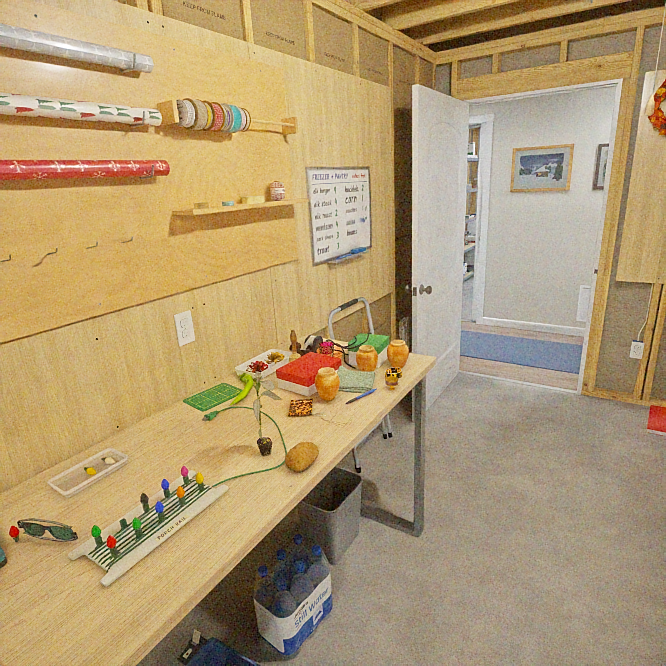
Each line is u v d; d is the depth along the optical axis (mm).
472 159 6212
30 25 1025
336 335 2444
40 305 1124
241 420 1381
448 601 1709
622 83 2576
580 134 3862
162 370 1479
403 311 3178
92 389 1282
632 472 2364
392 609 1690
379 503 2254
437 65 3120
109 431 1344
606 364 3148
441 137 2687
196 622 1682
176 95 1375
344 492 2065
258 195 1739
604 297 2954
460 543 1977
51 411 1192
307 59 1944
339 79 2119
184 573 838
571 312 4326
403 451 2672
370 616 1668
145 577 834
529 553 1902
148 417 1432
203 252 1546
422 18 2449
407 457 2612
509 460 2528
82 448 1279
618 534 1970
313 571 1686
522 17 2529
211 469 1148
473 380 3538
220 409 1458
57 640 722
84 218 1189
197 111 1329
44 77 1064
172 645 1600
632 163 2731
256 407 1111
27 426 1146
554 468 2437
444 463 2537
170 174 1395
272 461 1167
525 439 2718
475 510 2167
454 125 2853
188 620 1692
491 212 4458
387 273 2833
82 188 1174
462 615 1650
